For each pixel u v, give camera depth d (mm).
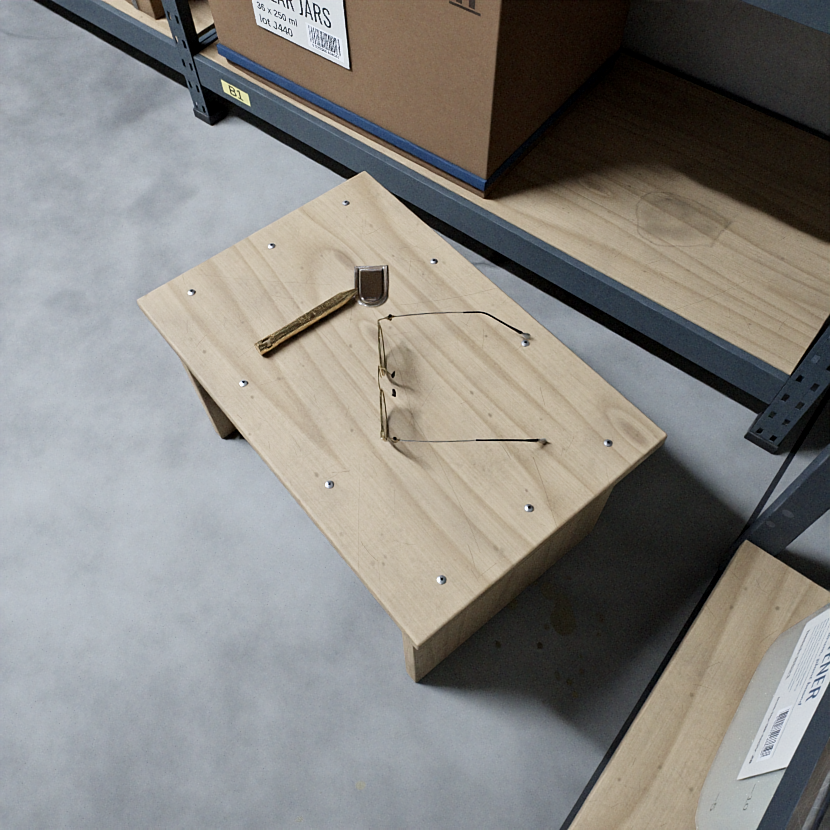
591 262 973
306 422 705
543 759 794
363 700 826
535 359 739
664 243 989
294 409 713
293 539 922
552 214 1017
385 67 968
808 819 238
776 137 1091
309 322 753
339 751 800
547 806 772
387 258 808
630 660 845
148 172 1253
